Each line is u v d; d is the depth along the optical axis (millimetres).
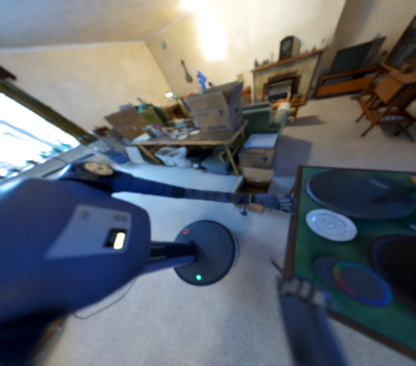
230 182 1597
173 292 907
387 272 319
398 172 520
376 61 2271
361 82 2338
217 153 1741
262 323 697
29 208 178
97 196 283
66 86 2410
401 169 1137
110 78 2914
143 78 3496
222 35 2683
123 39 2818
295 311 170
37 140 2358
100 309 947
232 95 903
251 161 1287
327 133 1823
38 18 1557
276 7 2011
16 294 128
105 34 2387
